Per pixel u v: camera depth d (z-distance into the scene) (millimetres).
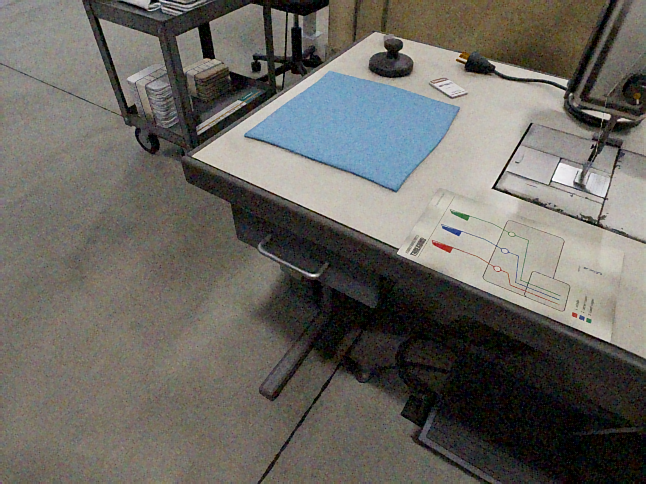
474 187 532
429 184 535
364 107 651
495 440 964
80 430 1068
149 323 1282
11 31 2751
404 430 1079
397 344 1246
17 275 1399
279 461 1026
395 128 612
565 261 449
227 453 1036
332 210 499
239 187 531
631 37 404
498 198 518
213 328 1273
